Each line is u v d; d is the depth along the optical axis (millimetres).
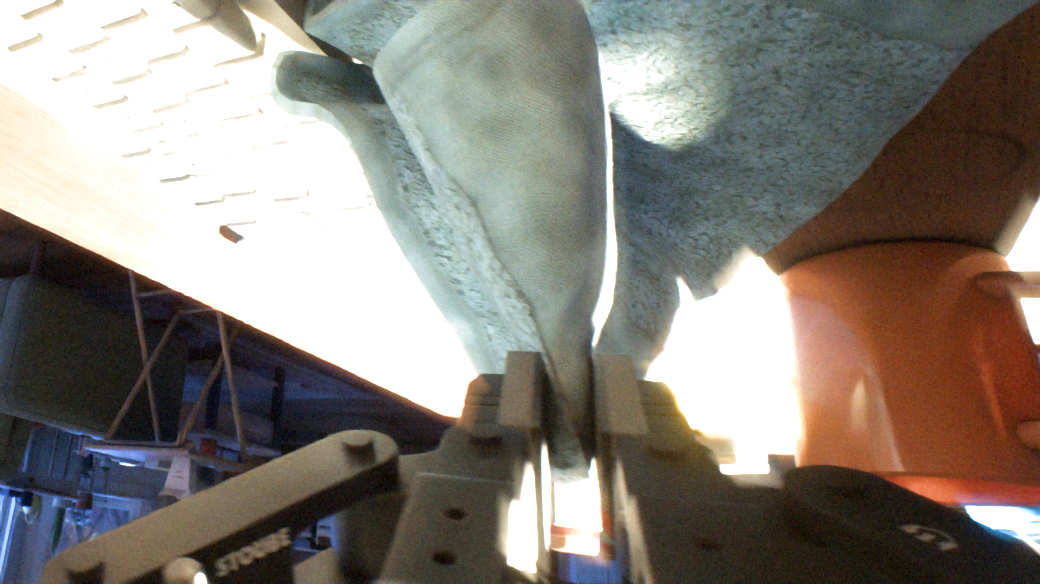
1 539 6056
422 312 492
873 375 313
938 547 85
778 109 193
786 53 179
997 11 165
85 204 418
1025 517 568
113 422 2786
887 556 87
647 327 177
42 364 2598
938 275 313
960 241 321
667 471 106
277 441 3901
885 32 172
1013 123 247
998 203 291
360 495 117
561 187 142
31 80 260
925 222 311
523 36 142
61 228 457
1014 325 305
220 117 258
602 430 121
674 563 81
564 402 144
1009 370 297
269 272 476
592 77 143
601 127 144
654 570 80
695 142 207
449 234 191
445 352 584
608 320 168
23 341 2564
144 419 2897
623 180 238
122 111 268
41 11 222
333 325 561
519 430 126
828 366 328
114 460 6053
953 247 316
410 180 193
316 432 5833
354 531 121
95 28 225
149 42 224
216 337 3631
